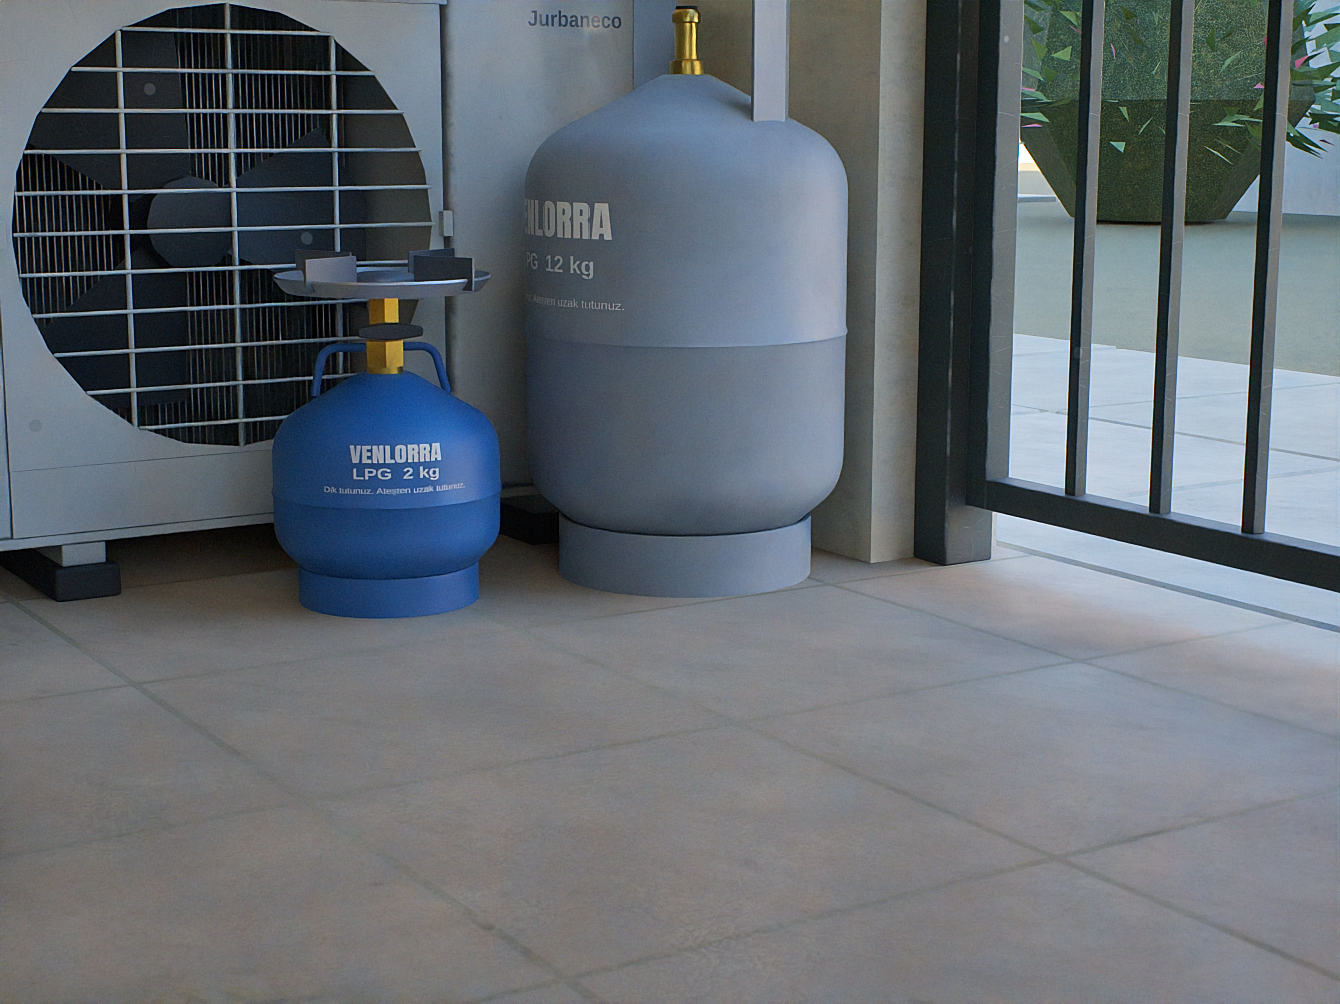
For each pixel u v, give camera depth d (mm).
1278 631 1782
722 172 1811
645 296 1827
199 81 2120
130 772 1392
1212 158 9226
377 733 1481
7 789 1357
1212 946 1105
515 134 2058
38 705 1550
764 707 1549
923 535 2057
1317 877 1205
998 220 1955
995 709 1545
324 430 1793
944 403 2012
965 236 1985
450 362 2064
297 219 2083
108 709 1540
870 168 1993
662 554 1896
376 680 1620
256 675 1634
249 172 2068
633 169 1816
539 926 1129
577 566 1950
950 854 1241
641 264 1823
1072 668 1661
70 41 1814
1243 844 1260
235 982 1056
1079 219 1868
